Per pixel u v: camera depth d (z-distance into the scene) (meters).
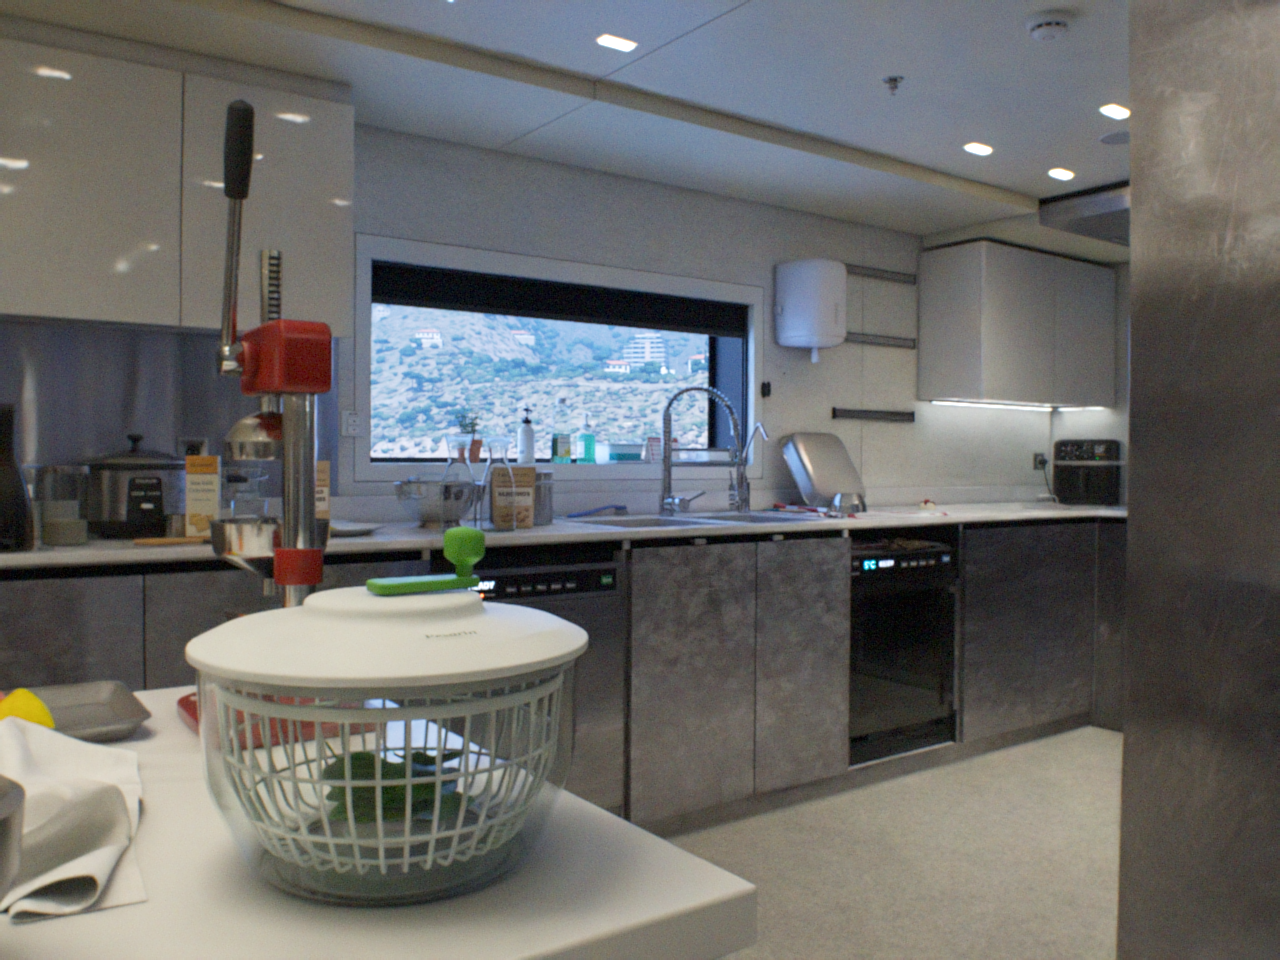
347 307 2.768
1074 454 4.697
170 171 2.502
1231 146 1.504
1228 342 1.512
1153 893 1.603
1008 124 3.226
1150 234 1.608
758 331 4.076
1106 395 4.902
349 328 2.773
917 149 3.505
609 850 0.709
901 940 2.391
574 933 0.583
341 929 0.584
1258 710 1.477
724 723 3.128
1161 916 1.592
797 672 3.302
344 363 3.113
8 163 2.299
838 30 2.532
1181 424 1.570
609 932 0.587
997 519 3.891
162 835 0.724
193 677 2.243
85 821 0.683
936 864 2.849
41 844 0.642
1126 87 2.881
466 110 2.998
